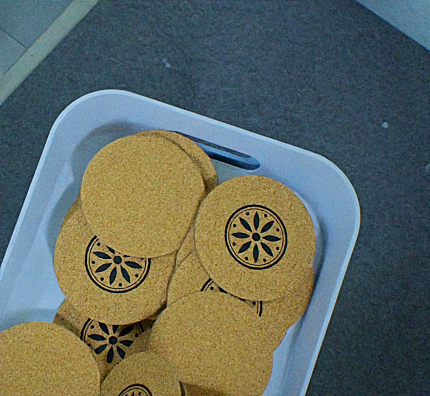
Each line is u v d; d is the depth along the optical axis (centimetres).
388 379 112.4
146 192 65.3
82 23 129.5
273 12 129.2
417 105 124.0
